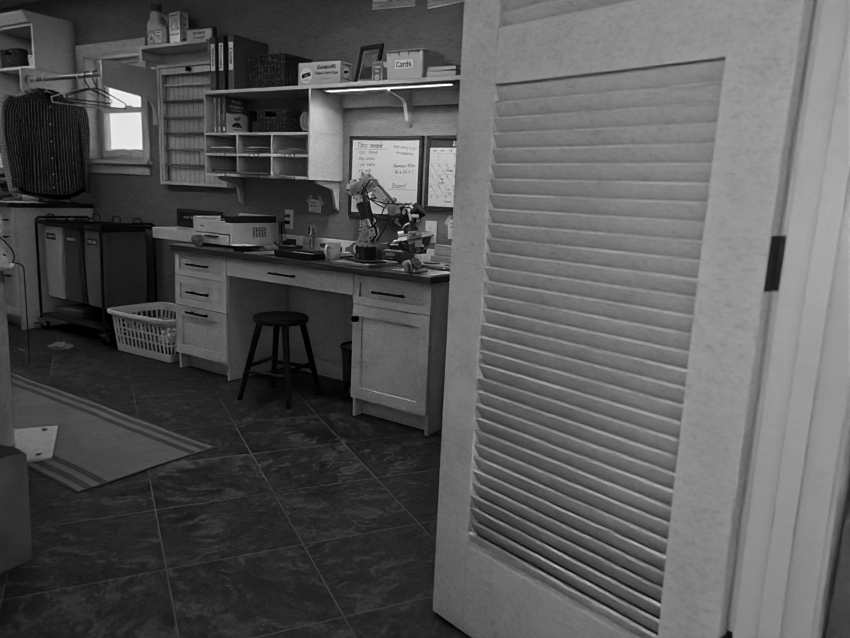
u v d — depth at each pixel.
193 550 2.187
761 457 1.249
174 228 4.839
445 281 3.208
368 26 3.766
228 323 3.992
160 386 3.892
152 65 4.837
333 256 3.554
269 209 4.371
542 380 1.577
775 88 1.134
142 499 2.519
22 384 3.813
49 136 4.984
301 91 3.834
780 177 1.146
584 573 1.529
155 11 4.547
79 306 5.210
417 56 3.350
